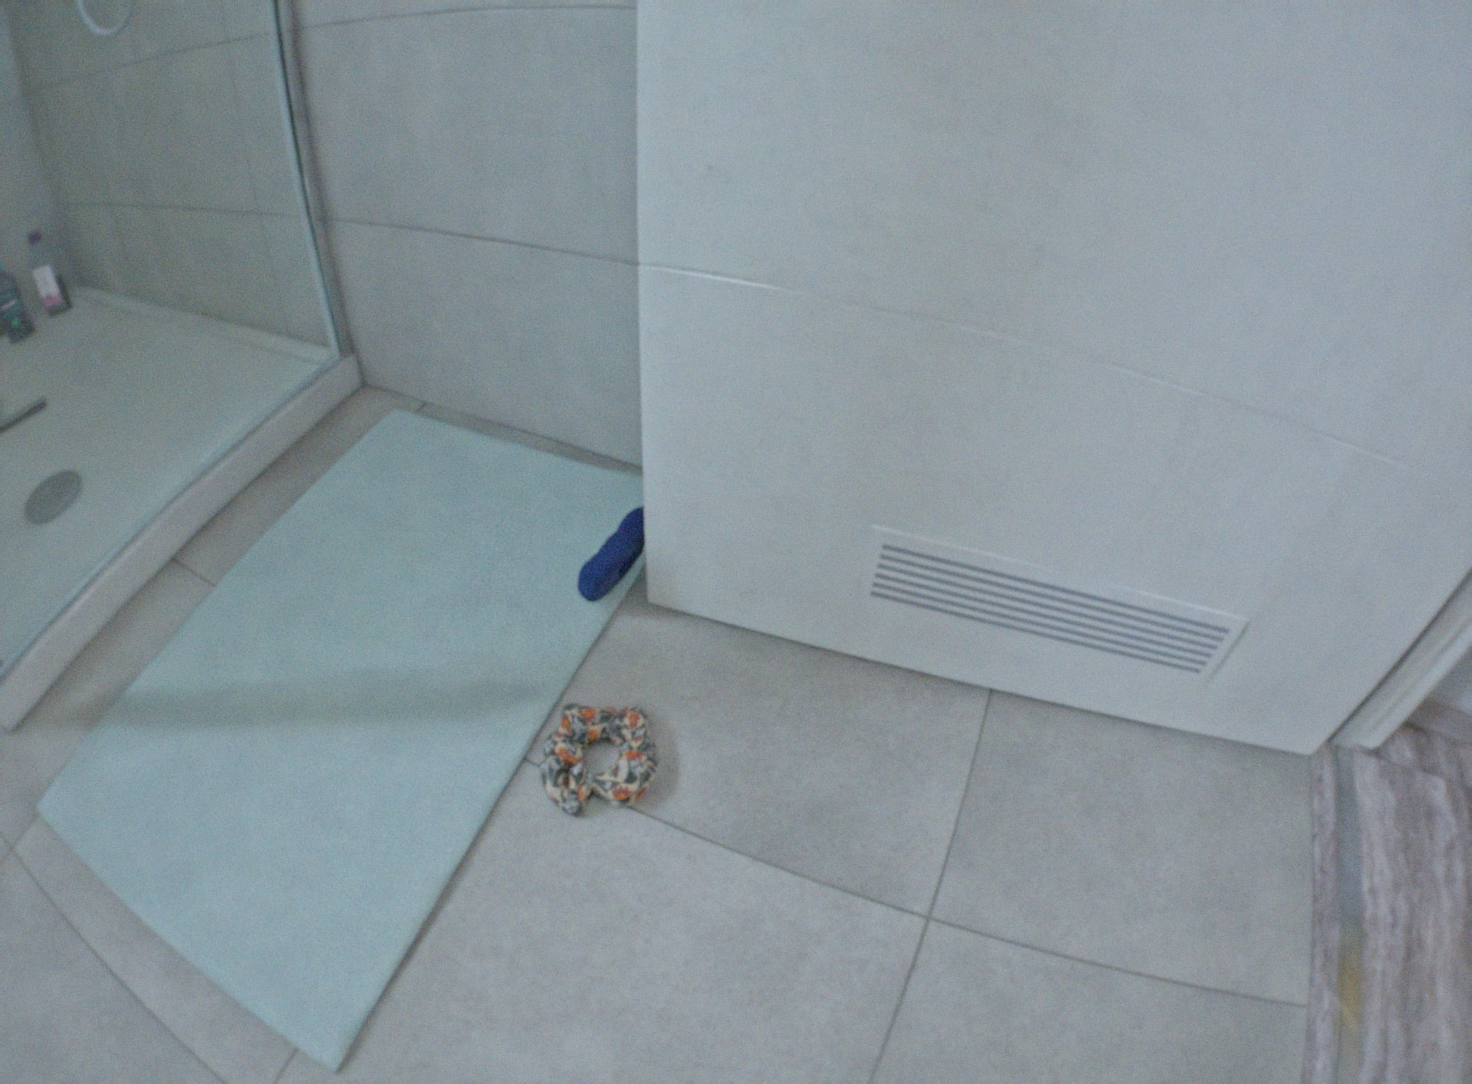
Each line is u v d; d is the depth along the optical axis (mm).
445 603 879
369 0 741
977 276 531
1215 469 559
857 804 726
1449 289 378
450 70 777
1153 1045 524
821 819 714
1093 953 600
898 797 731
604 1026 560
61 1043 442
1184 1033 527
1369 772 713
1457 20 260
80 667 766
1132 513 616
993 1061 533
